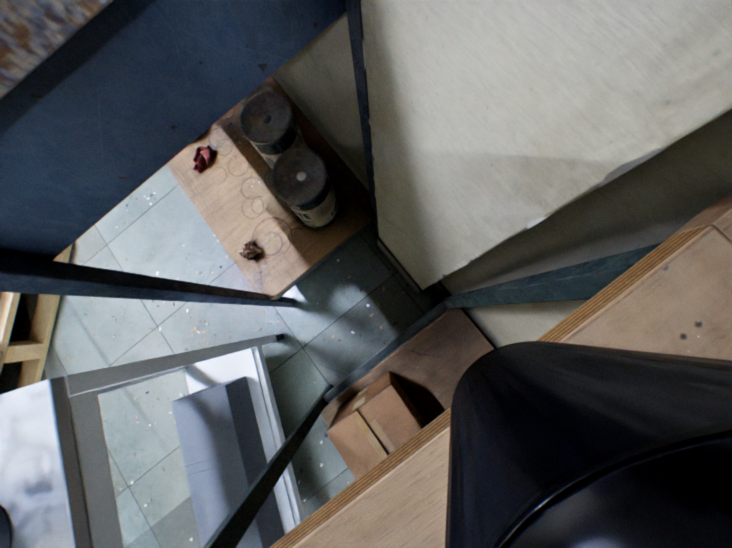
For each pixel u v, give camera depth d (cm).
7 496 28.8
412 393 74.8
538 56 13.0
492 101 16.8
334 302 96.1
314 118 81.3
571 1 10.7
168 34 19.3
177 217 106.6
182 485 96.3
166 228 106.7
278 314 98.1
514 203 21.3
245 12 21.1
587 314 13.5
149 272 105.8
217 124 83.4
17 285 24.4
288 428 93.8
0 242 23.1
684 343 12.4
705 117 9.7
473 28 14.8
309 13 24.2
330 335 95.1
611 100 11.7
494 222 25.5
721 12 8.0
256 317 98.9
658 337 12.6
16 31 13.3
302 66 60.2
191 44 20.6
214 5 19.6
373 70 25.8
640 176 18.2
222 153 82.2
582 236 25.7
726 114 13.3
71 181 22.8
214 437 63.6
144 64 19.8
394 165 36.8
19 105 17.5
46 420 29.1
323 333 95.5
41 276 25.3
